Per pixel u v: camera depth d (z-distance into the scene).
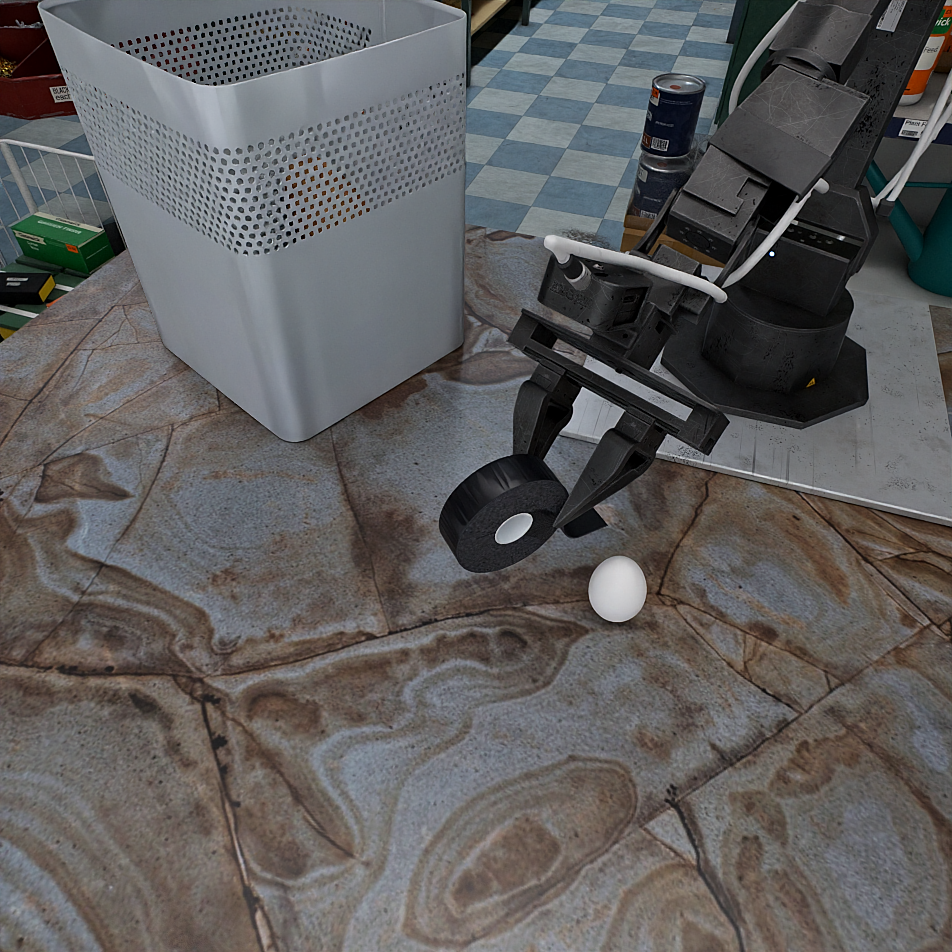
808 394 0.723
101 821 0.453
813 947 0.416
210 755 0.482
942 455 0.680
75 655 0.531
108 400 0.723
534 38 4.458
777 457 0.674
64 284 1.377
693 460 0.670
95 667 0.524
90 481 0.648
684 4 5.007
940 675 0.534
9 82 1.855
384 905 0.424
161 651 0.534
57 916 0.419
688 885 0.435
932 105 1.339
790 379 0.710
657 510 0.638
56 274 1.427
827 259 0.657
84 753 0.482
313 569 0.587
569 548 0.607
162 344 0.788
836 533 0.624
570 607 0.567
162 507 0.629
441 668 0.528
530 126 3.535
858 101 0.427
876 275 1.601
